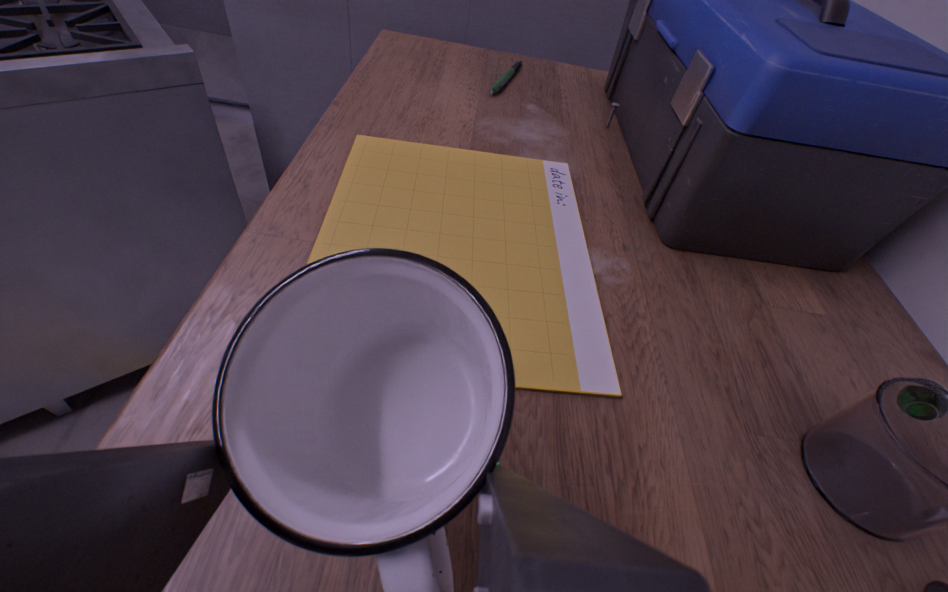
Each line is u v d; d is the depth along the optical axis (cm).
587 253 40.6
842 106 31.9
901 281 44.8
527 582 5.5
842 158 34.7
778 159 35.1
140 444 24.5
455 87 60.8
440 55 67.5
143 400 26.2
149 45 86.5
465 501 12.2
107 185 81.2
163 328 108.9
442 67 64.6
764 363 35.1
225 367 13.6
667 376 32.9
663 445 29.1
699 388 32.6
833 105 31.9
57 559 8.0
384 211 40.4
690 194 39.0
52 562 7.9
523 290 36.2
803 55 30.6
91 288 91.7
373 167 44.8
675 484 27.4
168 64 75.0
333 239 37.0
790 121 32.8
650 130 48.8
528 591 5.4
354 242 37.2
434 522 12.0
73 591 8.4
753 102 32.3
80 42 87.3
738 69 33.8
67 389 103.7
